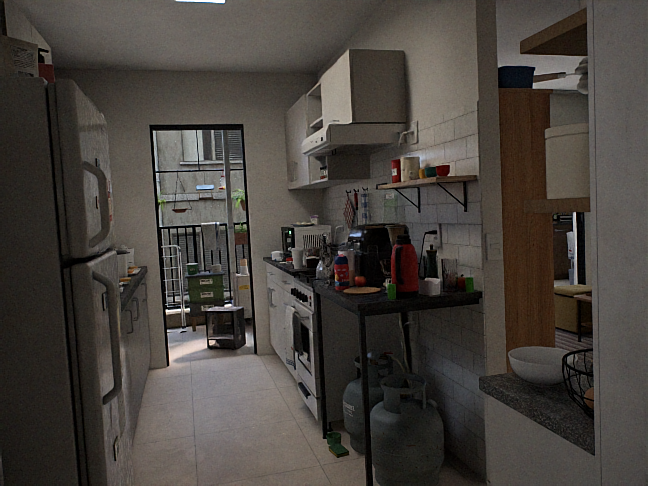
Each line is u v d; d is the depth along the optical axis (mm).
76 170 1342
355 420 2679
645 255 656
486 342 2301
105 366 1500
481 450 2386
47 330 1341
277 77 4595
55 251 1337
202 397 3682
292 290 3351
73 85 1335
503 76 2334
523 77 2357
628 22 657
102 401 1412
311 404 3078
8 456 1332
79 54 3813
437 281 2295
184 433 3086
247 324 5999
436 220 2659
